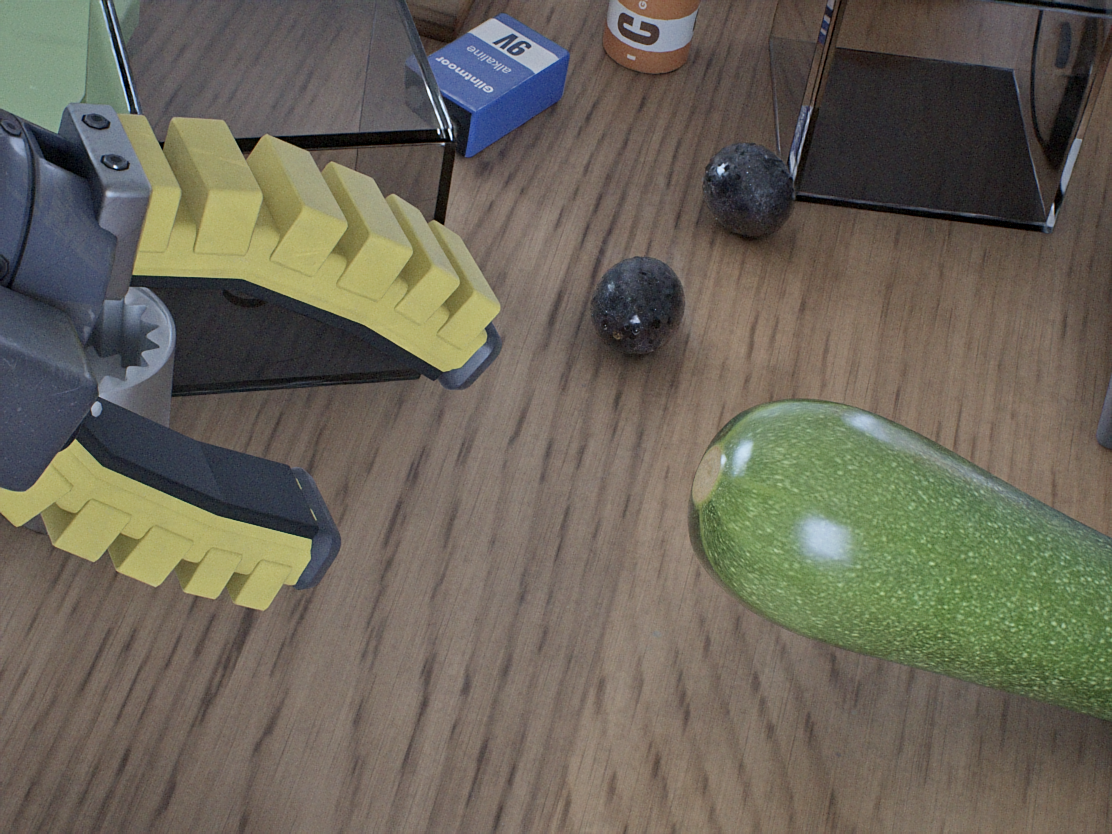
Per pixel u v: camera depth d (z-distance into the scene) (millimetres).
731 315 803
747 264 820
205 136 494
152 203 478
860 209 845
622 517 740
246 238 489
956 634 659
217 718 673
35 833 642
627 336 771
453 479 741
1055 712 713
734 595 659
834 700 705
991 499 662
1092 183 871
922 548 647
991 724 707
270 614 699
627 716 692
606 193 833
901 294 820
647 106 866
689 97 872
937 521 650
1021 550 660
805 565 644
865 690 709
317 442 743
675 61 878
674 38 870
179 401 747
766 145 861
